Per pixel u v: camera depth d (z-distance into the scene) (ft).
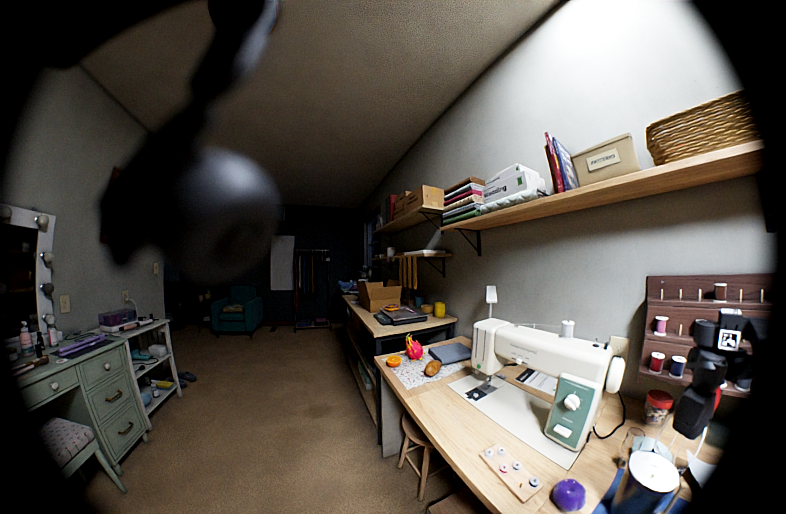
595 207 1.477
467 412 1.483
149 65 1.362
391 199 5.768
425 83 3.264
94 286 1.672
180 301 8.207
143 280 3.284
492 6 1.455
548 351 1.138
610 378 0.676
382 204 8.512
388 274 7.693
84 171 1.253
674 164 0.468
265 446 2.533
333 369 6.190
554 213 1.915
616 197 1.132
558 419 0.879
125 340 1.685
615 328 1.199
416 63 2.773
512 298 2.604
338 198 10.760
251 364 5.746
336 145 5.611
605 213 1.372
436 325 3.575
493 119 2.781
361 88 3.421
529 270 2.355
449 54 2.497
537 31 1.526
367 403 3.911
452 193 3.107
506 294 2.718
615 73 0.878
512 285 2.622
